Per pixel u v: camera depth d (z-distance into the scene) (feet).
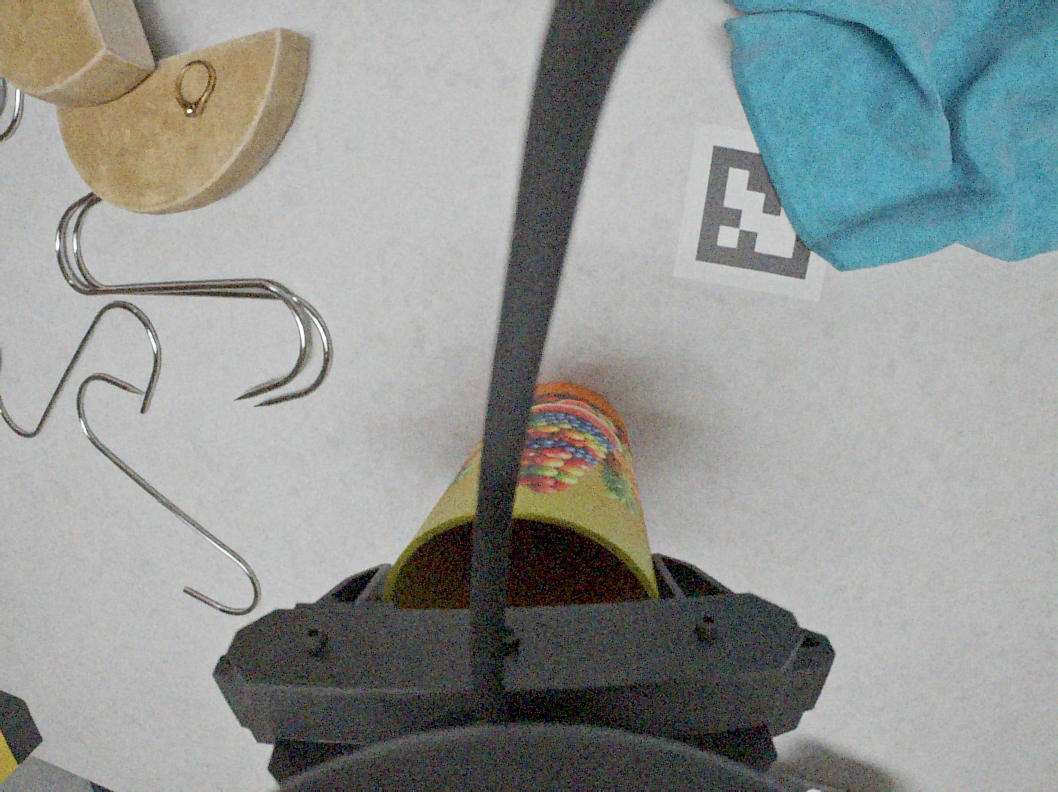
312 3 0.732
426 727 0.383
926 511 0.878
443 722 0.376
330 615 0.384
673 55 0.706
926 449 0.842
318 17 0.739
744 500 0.915
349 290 0.881
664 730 0.395
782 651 0.336
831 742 1.085
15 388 1.057
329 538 1.050
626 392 0.880
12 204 0.904
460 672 0.340
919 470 0.856
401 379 0.921
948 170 0.681
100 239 0.906
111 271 0.924
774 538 0.931
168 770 1.499
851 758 1.098
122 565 1.179
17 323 0.997
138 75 0.674
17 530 1.219
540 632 0.366
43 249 0.928
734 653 0.339
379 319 0.891
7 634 1.409
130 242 0.900
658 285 0.819
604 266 0.820
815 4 0.568
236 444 1.009
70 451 1.087
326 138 0.803
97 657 1.341
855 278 0.773
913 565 0.916
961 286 0.749
